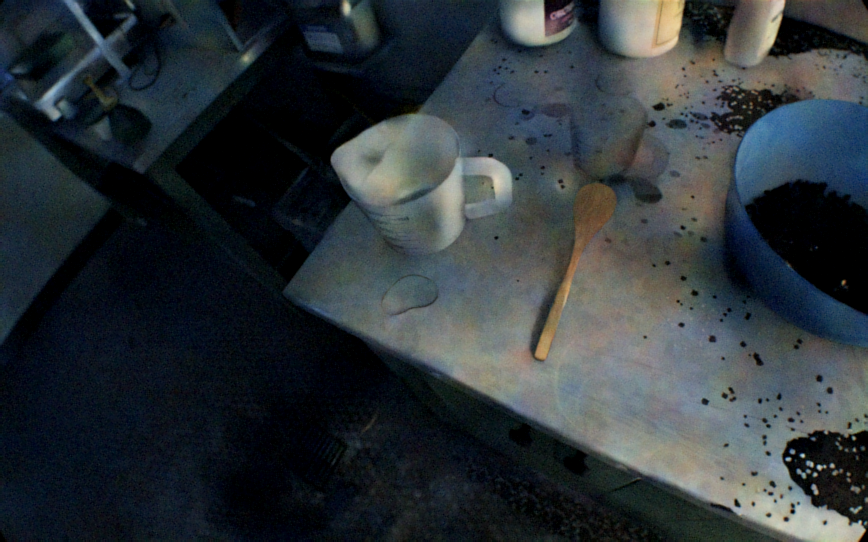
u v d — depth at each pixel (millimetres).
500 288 470
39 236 1852
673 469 345
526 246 490
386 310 488
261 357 1554
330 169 1015
